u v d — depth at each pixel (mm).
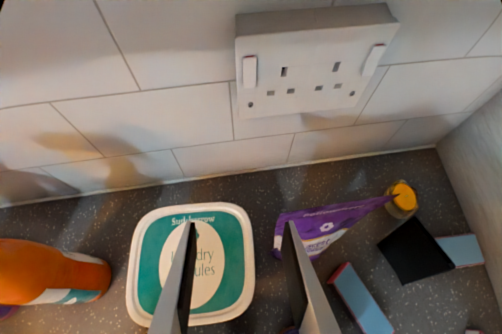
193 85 235
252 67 190
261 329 326
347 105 256
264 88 216
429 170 422
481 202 364
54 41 177
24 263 213
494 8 207
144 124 272
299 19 181
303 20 181
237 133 316
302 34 175
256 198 394
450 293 349
